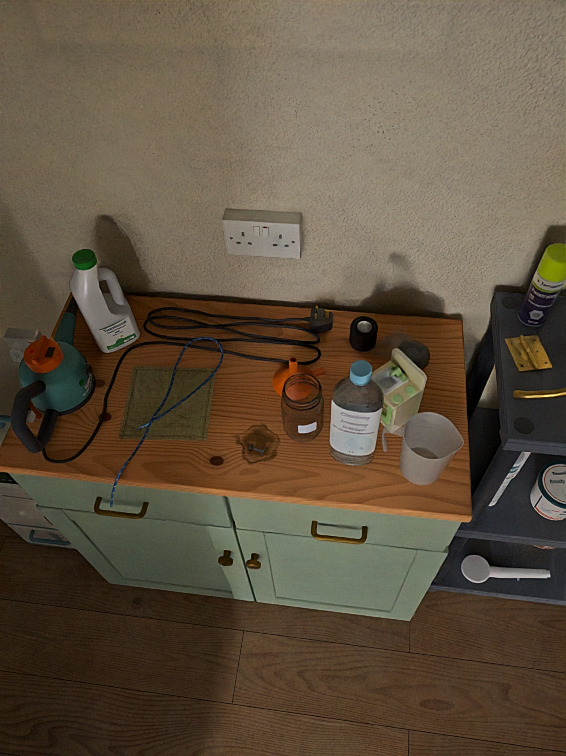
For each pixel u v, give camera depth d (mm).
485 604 1749
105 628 1747
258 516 1156
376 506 1037
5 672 1689
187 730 1592
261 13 839
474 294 1235
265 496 1058
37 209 1198
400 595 1466
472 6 797
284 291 1302
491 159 978
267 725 1592
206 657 1693
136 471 1091
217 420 1147
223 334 1269
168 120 996
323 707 1611
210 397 1177
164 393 1186
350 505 1042
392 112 933
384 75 888
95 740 1586
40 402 1129
